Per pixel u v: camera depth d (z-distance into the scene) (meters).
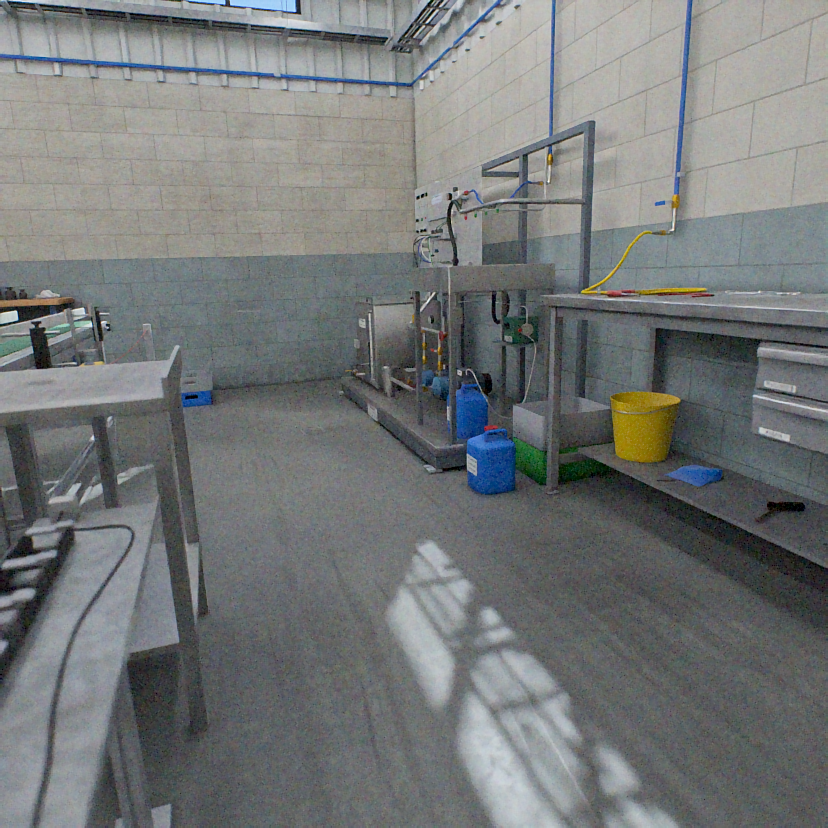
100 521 1.002
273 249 5.362
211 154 5.033
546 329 3.104
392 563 2.101
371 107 5.375
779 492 2.142
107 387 1.281
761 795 1.143
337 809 1.143
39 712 0.560
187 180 5.016
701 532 2.263
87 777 0.485
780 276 2.165
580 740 1.290
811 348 1.441
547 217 3.579
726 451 2.484
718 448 2.522
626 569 2.007
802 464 2.161
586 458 2.744
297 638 1.685
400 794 1.171
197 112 4.932
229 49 4.910
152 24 4.615
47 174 4.685
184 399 4.753
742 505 2.039
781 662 1.518
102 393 1.214
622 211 2.938
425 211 4.685
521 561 2.085
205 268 5.210
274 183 5.245
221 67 4.894
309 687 1.483
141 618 1.385
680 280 2.625
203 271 5.210
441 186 4.072
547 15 3.360
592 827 1.089
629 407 2.461
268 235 5.322
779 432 1.547
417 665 1.553
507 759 1.246
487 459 2.677
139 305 5.102
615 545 2.181
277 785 1.201
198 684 1.325
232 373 5.478
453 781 1.197
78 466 2.430
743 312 1.579
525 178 3.542
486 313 4.512
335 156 5.365
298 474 3.071
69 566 0.847
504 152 3.990
